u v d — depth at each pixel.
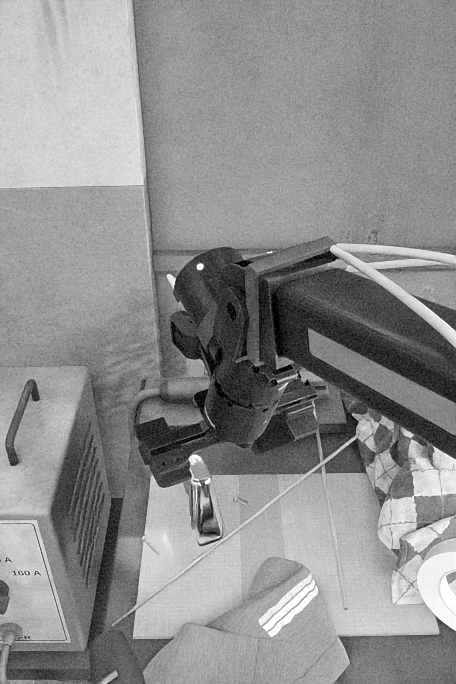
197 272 0.511
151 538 0.734
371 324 0.329
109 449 1.347
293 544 0.725
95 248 1.084
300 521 0.750
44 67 0.919
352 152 1.047
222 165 1.059
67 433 0.996
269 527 0.744
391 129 1.026
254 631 0.620
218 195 1.089
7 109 0.953
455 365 0.282
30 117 0.960
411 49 0.958
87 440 1.090
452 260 0.350
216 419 0.541
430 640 0.635
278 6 0.924
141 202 1.037
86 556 1.087
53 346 1.197
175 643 0.600
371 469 0.800
